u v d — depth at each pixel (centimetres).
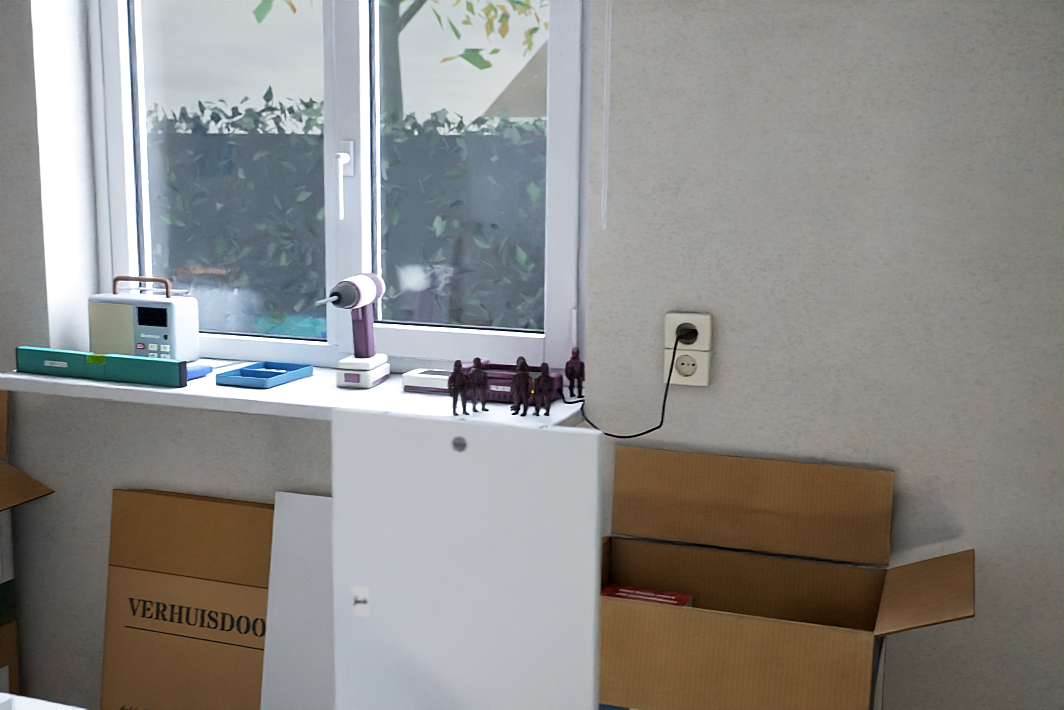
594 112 215.5
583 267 237.6
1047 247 193.0
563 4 229.4
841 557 206.7
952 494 203.4
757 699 178.6
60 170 264.7
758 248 208.8
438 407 221.9
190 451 256.3
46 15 258.1
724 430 215.4
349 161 248.6
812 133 203.0
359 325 240.4
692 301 214.1
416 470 117.2
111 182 273.6
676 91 209.9
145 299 261.0
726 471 213.0
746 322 211.3
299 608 244.6
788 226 206.5
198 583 253.6
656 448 220.3
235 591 250.5
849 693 174.7
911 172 198.5
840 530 206.7
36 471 271.6
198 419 254.5
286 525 246.0
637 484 218.1
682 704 181.9
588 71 231.8
